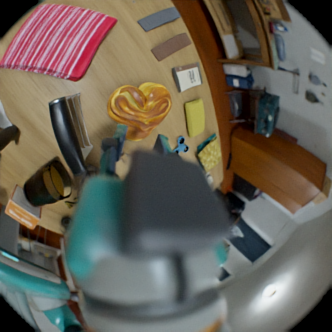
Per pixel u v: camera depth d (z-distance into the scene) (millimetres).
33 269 136
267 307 633
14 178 161
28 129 155
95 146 275
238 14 522
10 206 129
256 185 2169
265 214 3116
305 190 1069
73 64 144
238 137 1919
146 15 148
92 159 286
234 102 1572
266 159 1612
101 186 51
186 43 220
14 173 159
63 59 126
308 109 783
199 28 768
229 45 875
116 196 50
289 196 1495
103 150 102
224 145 2167
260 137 1710
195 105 357
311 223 1400
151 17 150
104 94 227
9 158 139
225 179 3103
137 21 151
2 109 83
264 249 2789
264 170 1811
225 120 1808
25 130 150
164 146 135
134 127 266
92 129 251
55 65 121
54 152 218
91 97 214
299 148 1230
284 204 1627
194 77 311
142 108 254
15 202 141
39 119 164
